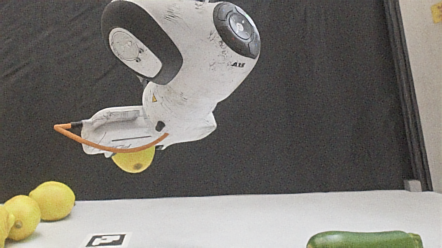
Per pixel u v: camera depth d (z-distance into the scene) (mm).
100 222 760
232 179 980
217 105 1025
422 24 2807
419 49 2850
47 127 1005
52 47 1060
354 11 1096
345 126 1009
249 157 994
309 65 1057
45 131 1002
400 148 995
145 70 406
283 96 1025
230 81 392
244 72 390
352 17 1091
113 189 967
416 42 2884
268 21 1080
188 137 577
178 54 389
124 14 390
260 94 1031
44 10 1085
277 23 1078
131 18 387
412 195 908
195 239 640
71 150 992
